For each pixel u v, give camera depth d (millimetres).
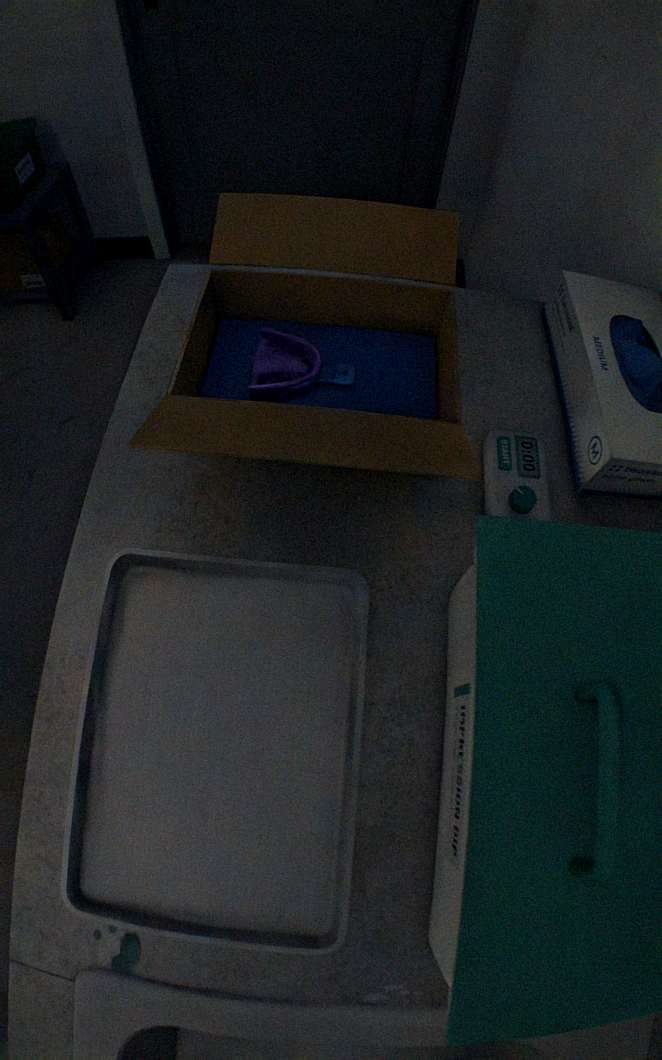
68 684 370
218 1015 270
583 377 452
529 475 443
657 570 303
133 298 1731
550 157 896
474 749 258
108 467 449
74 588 403
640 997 192
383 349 497
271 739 363
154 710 366
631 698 269
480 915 219
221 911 307
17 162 1211
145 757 351
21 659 1208
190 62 1189
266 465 457
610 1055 250
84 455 1461
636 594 296
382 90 1260
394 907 315
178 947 293
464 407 492
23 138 1179
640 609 292
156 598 402
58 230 1568
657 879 224
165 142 1438
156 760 350
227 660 385
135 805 335
